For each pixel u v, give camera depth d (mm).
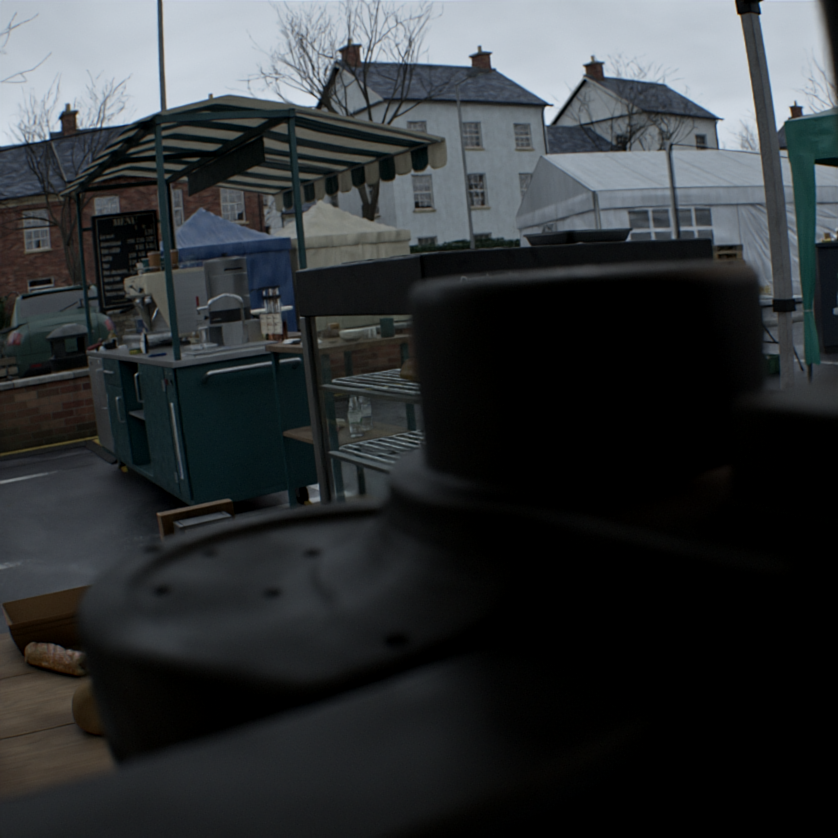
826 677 128
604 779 115
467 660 151
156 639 173
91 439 7826
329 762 120
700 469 177
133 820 105
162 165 4199
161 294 5603
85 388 7924
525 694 136
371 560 204
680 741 124
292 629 182
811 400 148
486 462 186
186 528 1403
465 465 190
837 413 135
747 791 134
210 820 105
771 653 127
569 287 170
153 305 6035
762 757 131
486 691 139
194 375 4407
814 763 130
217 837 101
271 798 111
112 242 6448
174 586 214
